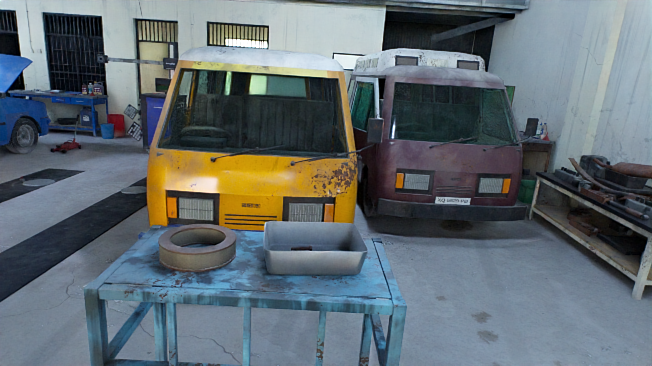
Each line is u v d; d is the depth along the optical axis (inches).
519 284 136.92
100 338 36.20
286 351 96.18
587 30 218.32
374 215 187.19
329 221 116.75
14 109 254.40
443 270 143.30
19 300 108.85
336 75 124.85
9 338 94.10
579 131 218.61
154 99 278.47
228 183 111.82
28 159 255.37
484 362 97.11
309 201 115.34
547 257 160.60
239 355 93.74
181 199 112.09
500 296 128.22
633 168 160.55
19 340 93.67
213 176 111.60
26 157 259.97
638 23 187.46
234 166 111.84
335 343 100.26
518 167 163.63
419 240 168.82
